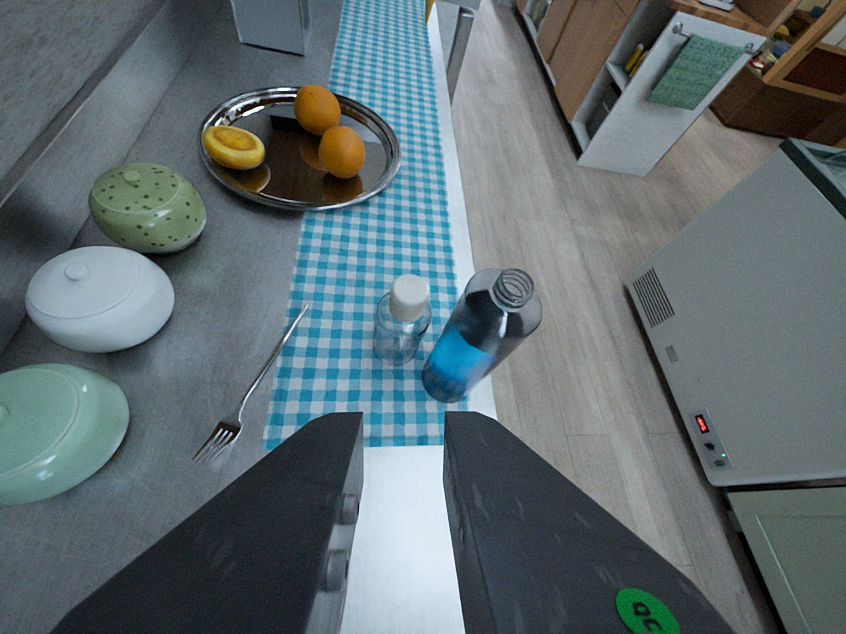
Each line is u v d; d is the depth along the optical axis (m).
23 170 0.329
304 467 0.079
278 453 0.085
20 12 0.329
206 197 0.457
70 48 0.386
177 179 0.374
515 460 0.084
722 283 1.319
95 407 0.260
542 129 2.527
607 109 2.210
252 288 0.405
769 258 1.172
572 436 1.354
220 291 0.394
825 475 1.006
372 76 0.699
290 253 0.441
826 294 1.024
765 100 3.059
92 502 0.278
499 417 1.330
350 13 0.823
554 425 1.362
